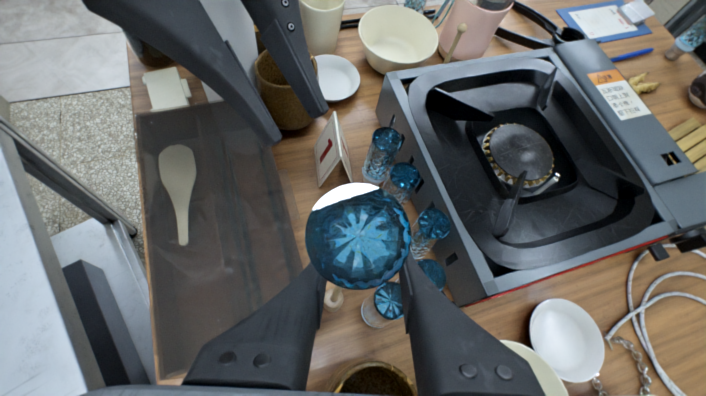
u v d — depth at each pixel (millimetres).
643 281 439
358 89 512
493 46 591
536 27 628
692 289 443
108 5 114
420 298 125
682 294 433
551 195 384
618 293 427
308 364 113
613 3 689
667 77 616
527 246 347
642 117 432
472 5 464
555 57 469
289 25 141
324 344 360
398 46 549
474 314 393
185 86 447
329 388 291
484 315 394
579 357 382
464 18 485
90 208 889
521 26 624
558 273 343
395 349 367
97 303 786
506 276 327
